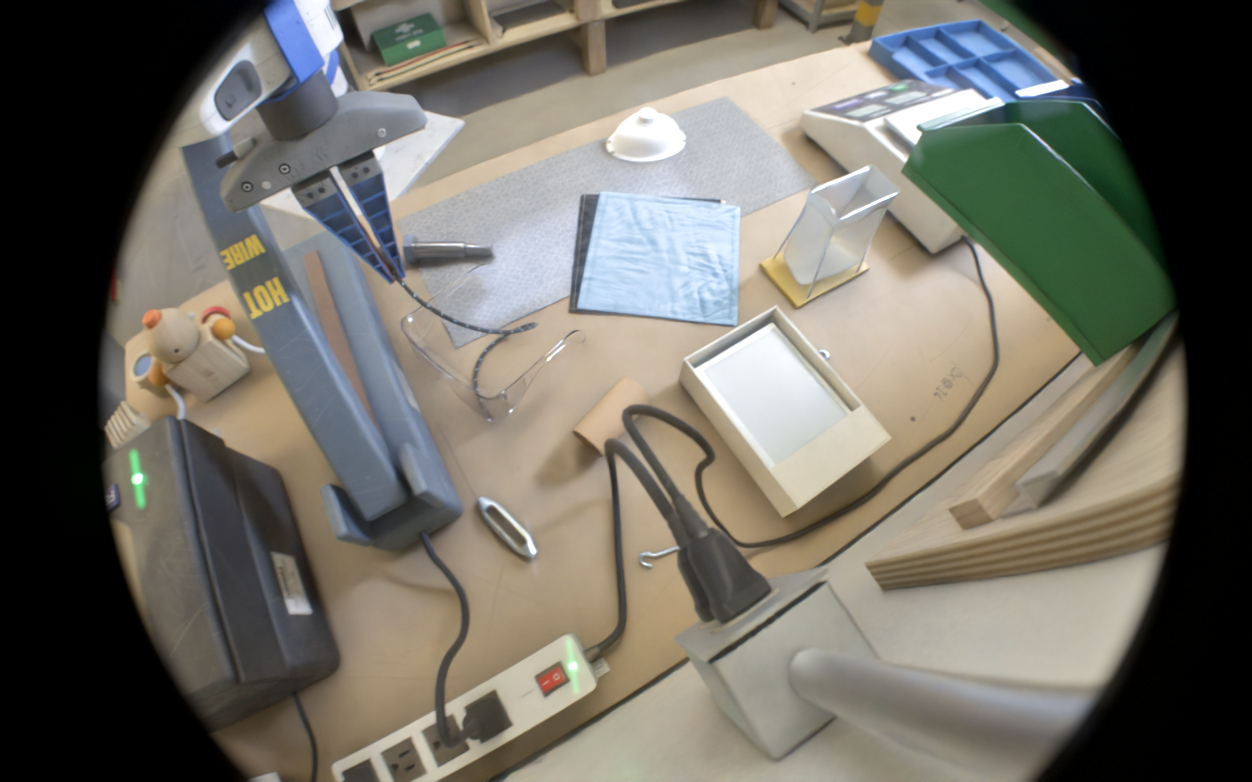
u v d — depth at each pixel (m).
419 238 0.619
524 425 0.519
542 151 0.693
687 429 0.234
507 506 0.483
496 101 2.108
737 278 0.606
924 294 0.610
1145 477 0.112
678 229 0.632
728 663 0.165
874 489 0.496
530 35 1.822
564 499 0.487
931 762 0.104
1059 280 0.248
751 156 0.701
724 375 0.509
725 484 0.499
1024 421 0.463
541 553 0.465
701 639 0.199
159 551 0.293
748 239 0.635
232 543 0.345
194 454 0.348
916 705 0.085
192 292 1.646
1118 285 0.216
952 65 0.807
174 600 0.281
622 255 0.611
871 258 0.630
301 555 0.437
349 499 0.393
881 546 0.389
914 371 0.562
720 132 0.722
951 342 0.581
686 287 0.596
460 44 1.779
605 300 0.584
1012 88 0.814
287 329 0.346
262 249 0.334
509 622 0.439
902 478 0.507
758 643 0.168
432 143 0.894
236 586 0.324
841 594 0.327
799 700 0.160
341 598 0.439
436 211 0.639
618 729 0.339
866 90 0.794
